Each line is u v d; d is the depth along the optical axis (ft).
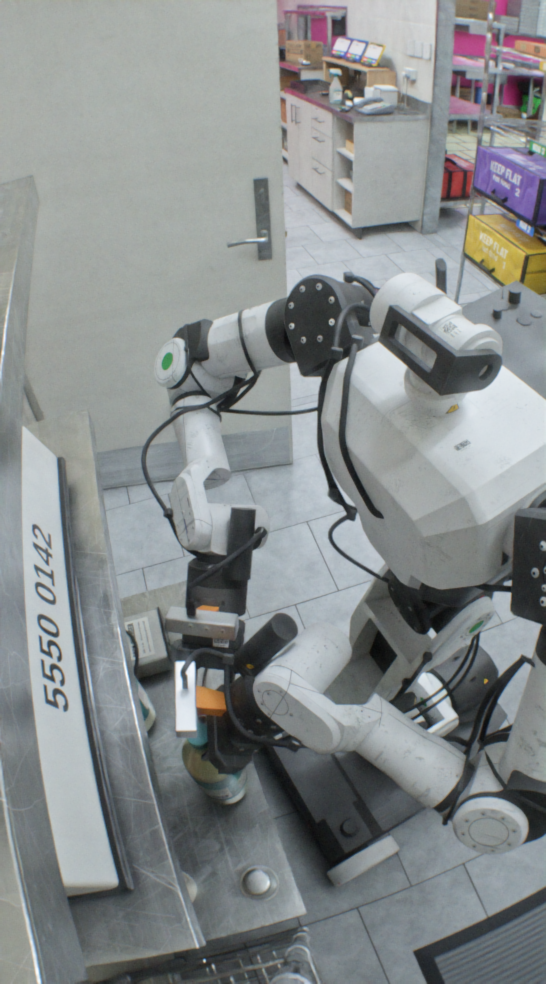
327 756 4.635
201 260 5.432
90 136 4.302
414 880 4.351
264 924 2.643
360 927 4.081
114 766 1.681
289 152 14.526
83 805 1.391
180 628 2.292
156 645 3.645
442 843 4.568
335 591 6.481
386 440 1.777
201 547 2.482
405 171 11.661
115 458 7.224
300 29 15.099
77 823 1.321
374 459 1.808
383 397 1.819
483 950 3.799
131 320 5.803
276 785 5.037
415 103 10.970
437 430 1.696
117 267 5.325
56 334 5.753
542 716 1.504
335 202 12.875
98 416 6.678
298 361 2.252
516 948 3.760
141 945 1.288
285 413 2.971
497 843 1.570
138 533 7.123
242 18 3.728
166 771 3.286
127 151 4.481
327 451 2.171
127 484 7.617
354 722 1.812
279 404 6.997
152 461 7.370
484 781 1.682
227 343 2.574
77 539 2.307
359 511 2.330
